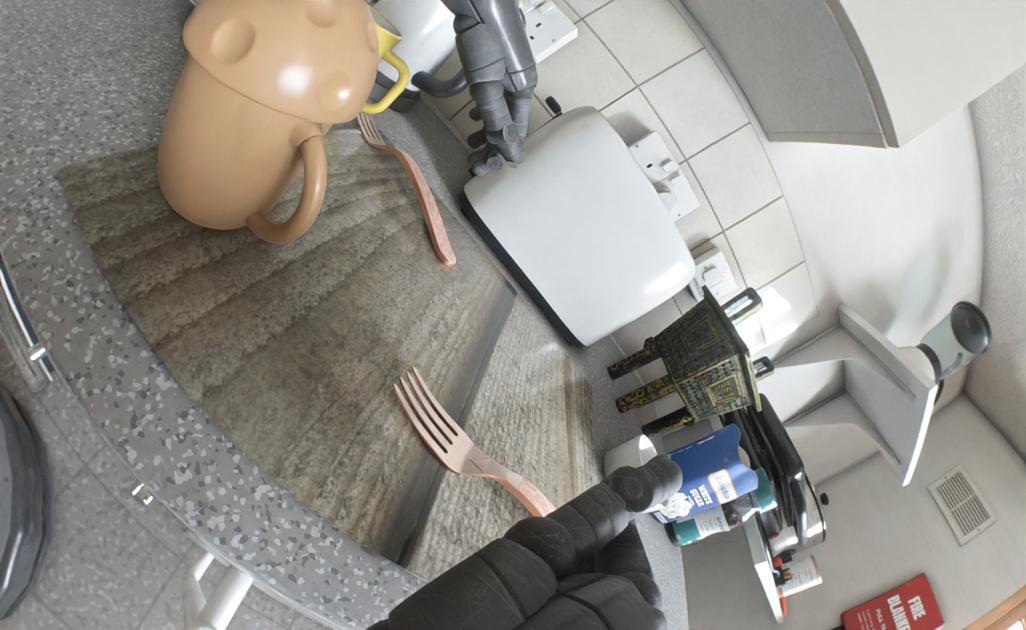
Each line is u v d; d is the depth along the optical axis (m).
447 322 0.233
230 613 0.104
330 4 0.059
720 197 0.483
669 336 0.469
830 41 0.152
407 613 0.052
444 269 0.264
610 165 0.297
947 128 0.225
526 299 0.385
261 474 0.094
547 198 0.325
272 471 0.096
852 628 0.378
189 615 0.095
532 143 0.310
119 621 0.220
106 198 0.065
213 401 0.088
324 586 0.089
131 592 0.283
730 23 0.271
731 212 0.491
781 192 0.445
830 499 0.741
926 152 0.281
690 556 0.987
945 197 0.301
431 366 0.197
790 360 0.595
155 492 0.060
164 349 0.078
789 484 0.430
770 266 0.519
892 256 0.422
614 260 0.348
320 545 0.097
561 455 0.269
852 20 0.110
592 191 0.313
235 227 0.111
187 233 0.098
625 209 0.317
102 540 0.286
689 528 0.382
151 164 0.086
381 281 0.196
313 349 0.136
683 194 0.465
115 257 0.067
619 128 0.463
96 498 0.318
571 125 0.290
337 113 0.089
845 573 0.529
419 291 0.223
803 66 0.215
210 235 0.108
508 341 0.293
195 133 0.067
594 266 0.355
